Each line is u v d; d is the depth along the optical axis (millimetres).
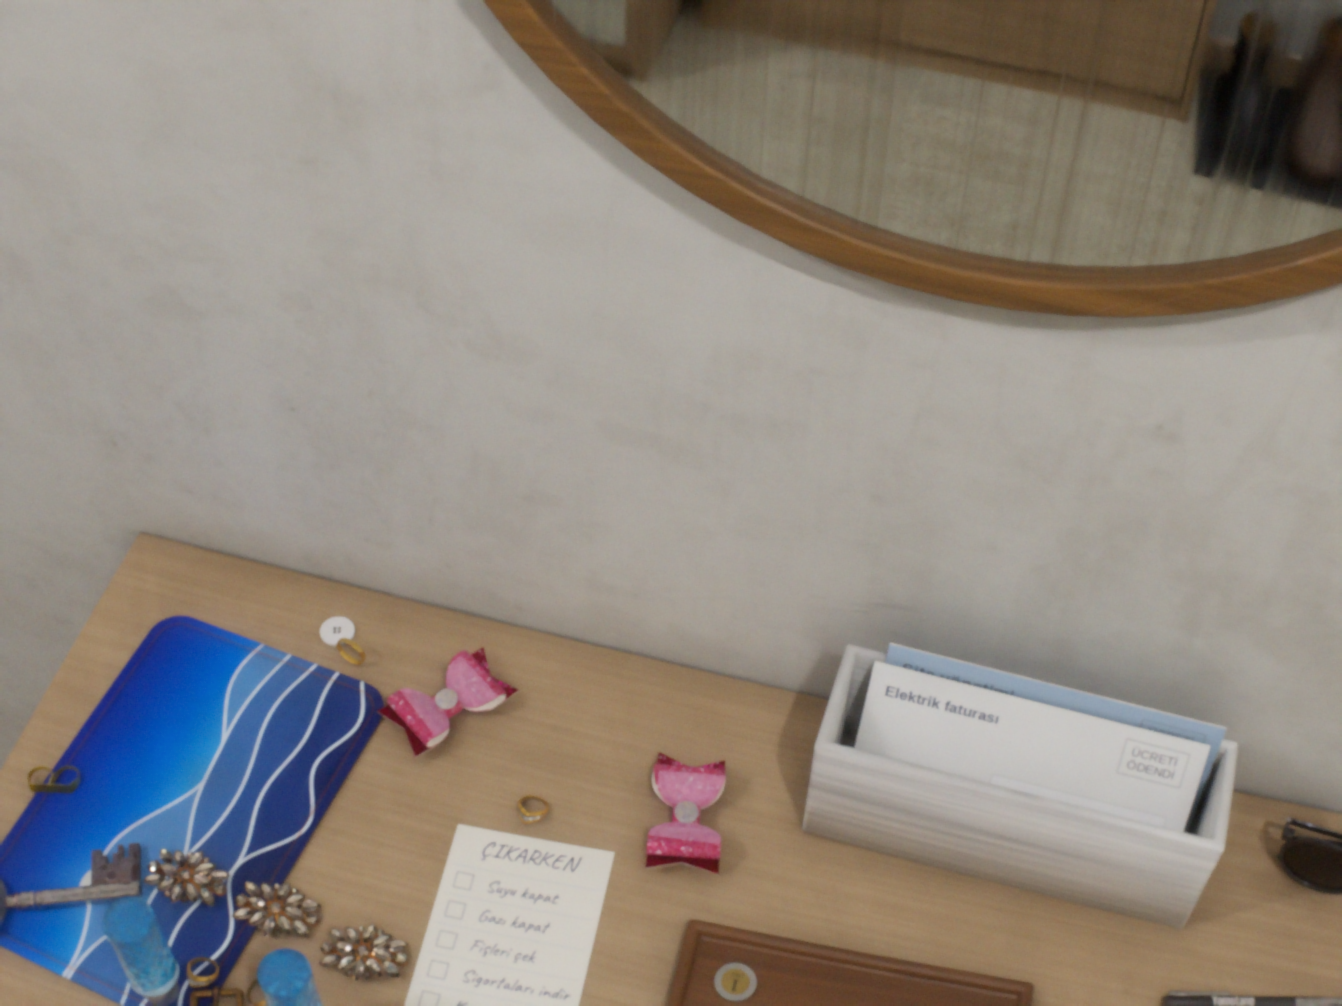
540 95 919
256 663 1228
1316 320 882
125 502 1295
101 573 1376
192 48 957
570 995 1068
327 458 1188
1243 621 1058
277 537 1271
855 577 1128
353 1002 1061
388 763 1180
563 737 1198
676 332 1017
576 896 1115
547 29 860
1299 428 937
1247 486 978
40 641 1486
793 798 1169
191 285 1100
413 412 1130
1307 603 1031
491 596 1249
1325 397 916
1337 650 1053
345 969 1068
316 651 1241
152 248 1085
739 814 1160
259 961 1077
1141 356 933
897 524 1082
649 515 1139
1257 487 976
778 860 1137
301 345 1113
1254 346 906
